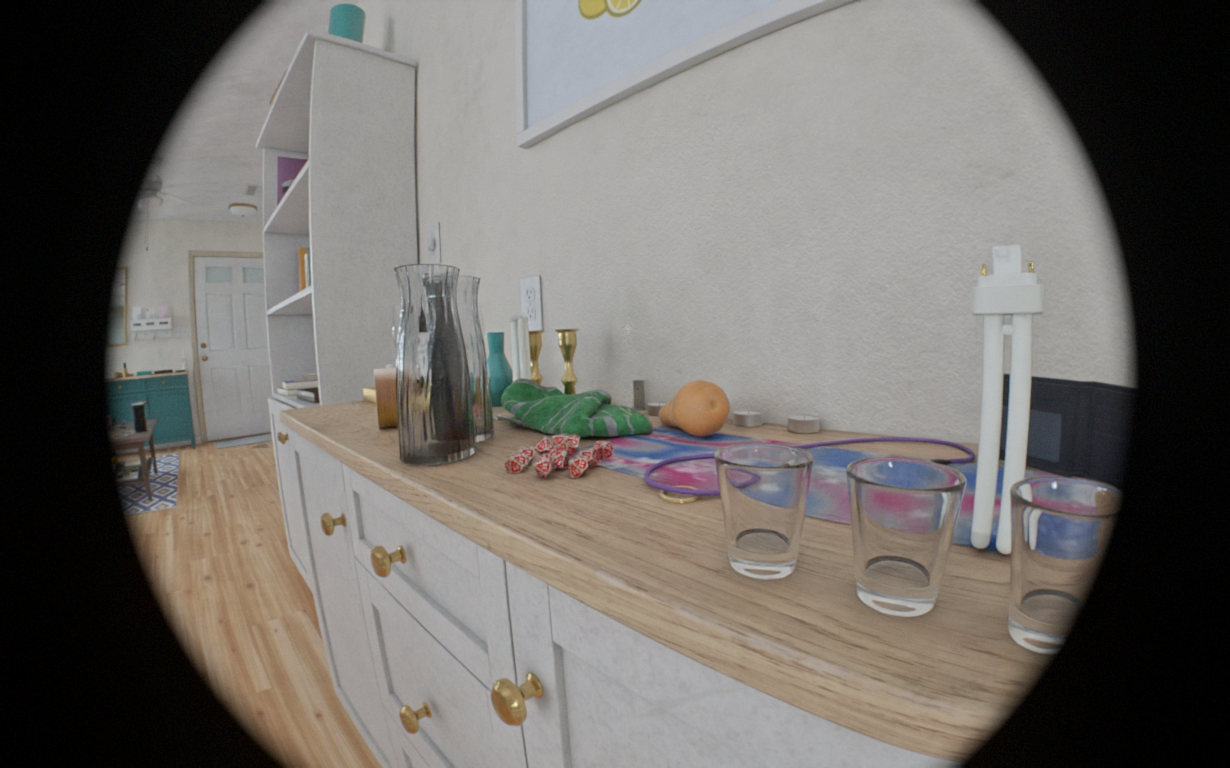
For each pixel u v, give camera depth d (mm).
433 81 1184
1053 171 372
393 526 500
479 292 1089
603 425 531
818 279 552
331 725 978
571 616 273
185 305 4174
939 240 457
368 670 659
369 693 717
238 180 3387
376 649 601
